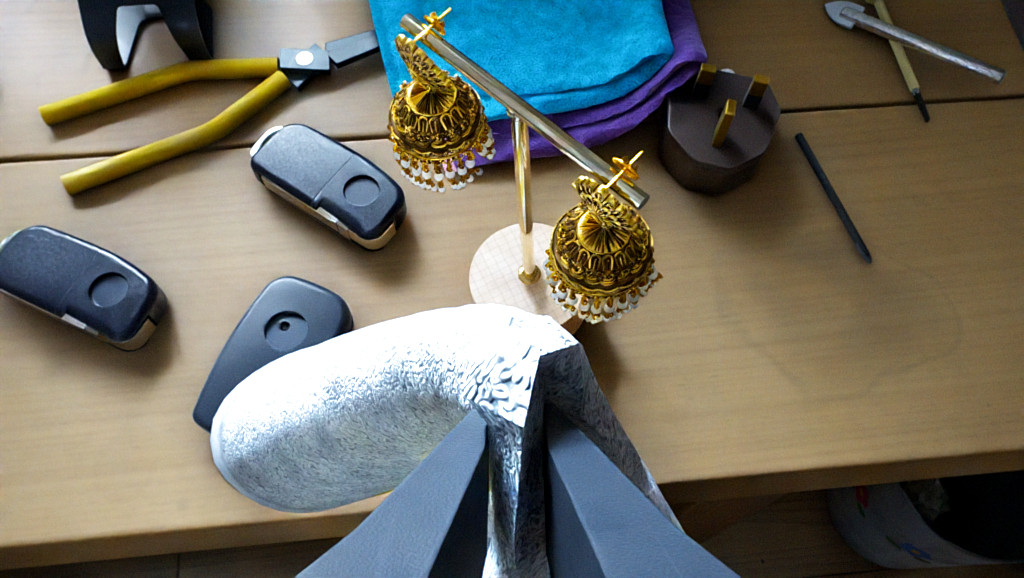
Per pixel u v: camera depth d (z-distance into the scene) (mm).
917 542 977
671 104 358
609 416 137
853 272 354
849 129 385
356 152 352
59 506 303
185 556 1132
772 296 348
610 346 336
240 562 1131
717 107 358
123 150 368
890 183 374
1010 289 353
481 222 358
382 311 339
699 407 327
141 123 374
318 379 185
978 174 377
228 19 400
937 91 396
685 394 329
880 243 360
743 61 400
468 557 102
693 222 362
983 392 333
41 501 303
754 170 362
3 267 325
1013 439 325
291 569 1129
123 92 372
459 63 217
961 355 340
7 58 386
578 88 372
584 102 368
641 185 369
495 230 357
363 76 389
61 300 319
